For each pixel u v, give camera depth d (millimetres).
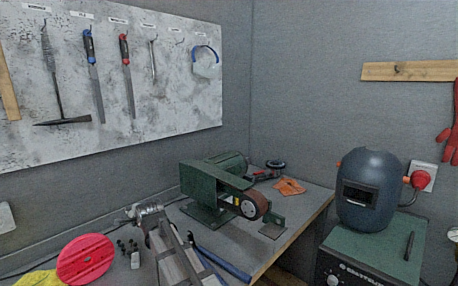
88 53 788
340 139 1240
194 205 1138
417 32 946
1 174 722
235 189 819
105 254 750
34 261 816
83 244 702
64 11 741
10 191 745
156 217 600
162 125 1087
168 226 517
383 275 714
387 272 729
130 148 1015
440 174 994
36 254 818
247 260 818
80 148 851
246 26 1408
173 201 1188
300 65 1299
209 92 1263
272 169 1439
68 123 808
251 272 768
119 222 650
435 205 1028
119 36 856
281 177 1479
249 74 1518
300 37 1265
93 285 722
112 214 996
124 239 924
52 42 734
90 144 874
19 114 657
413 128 1022
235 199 1094
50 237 847
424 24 927
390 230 925
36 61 715
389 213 861
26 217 789
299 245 1570
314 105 1294
